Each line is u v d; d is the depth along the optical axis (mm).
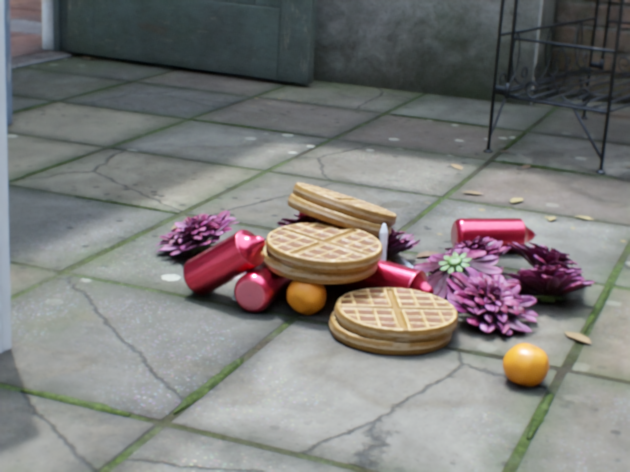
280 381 1544
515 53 3572
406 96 3615
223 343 1656
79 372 1535
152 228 2166
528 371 1544
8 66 2876
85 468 1292
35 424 1386
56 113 3091
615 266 2099
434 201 2452
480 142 3037
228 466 1317
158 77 3701
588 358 1677
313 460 1343
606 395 1557
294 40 3633
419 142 2996
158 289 1854
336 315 1701
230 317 1753
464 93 3660
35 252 1991
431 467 1341
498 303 1744
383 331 1640
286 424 1425
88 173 2515
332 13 3751
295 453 1357
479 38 3600
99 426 1390
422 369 1608
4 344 1584
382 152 2859
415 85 3711
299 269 1744
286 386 1530
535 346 1577
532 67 3563
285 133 3010
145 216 2230
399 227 2253
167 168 2594
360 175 2627
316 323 1753
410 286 1802
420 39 3668
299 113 3267
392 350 1643
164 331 1686
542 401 1531
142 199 2344
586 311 1862
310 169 2655
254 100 3415
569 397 1544
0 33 1469
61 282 1858
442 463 1351
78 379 1515
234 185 2489
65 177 2473
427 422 1451
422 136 3068
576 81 3725
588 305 1890
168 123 3048
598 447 1410
